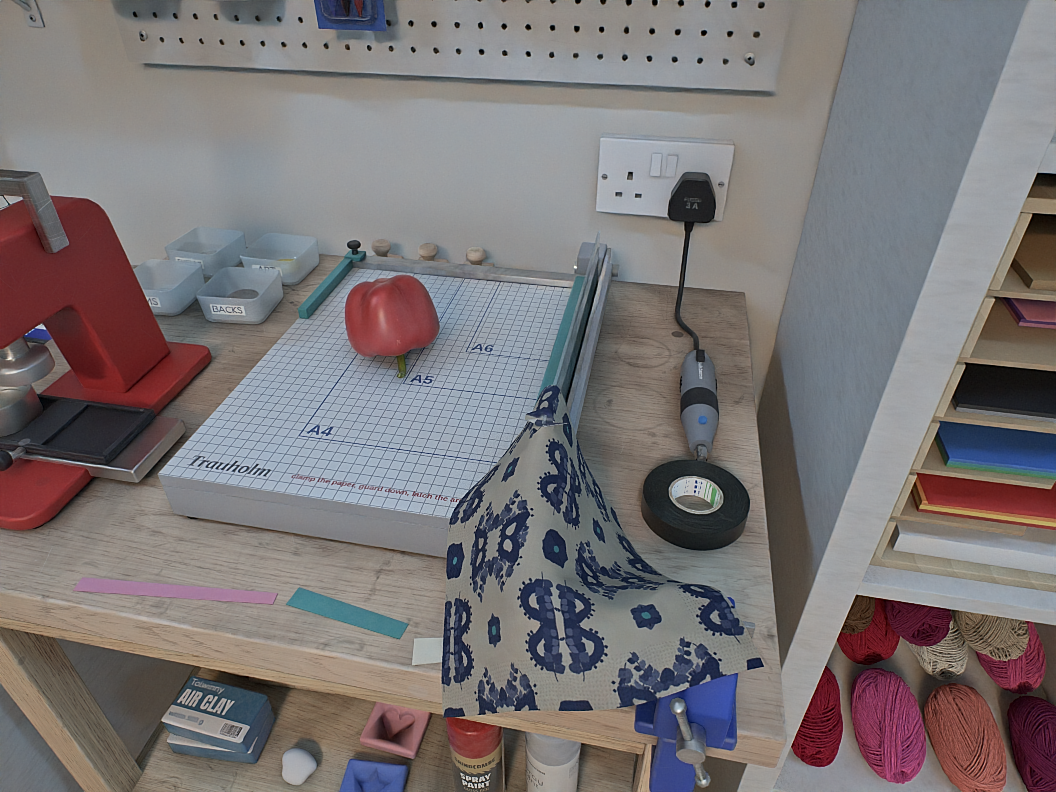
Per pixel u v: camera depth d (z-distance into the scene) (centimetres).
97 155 96.2
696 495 59.6
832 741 77.8
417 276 81.2
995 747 76.2
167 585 52.3
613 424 67.4
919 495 56.2
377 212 92.6
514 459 48.0
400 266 81.6
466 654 45.2
